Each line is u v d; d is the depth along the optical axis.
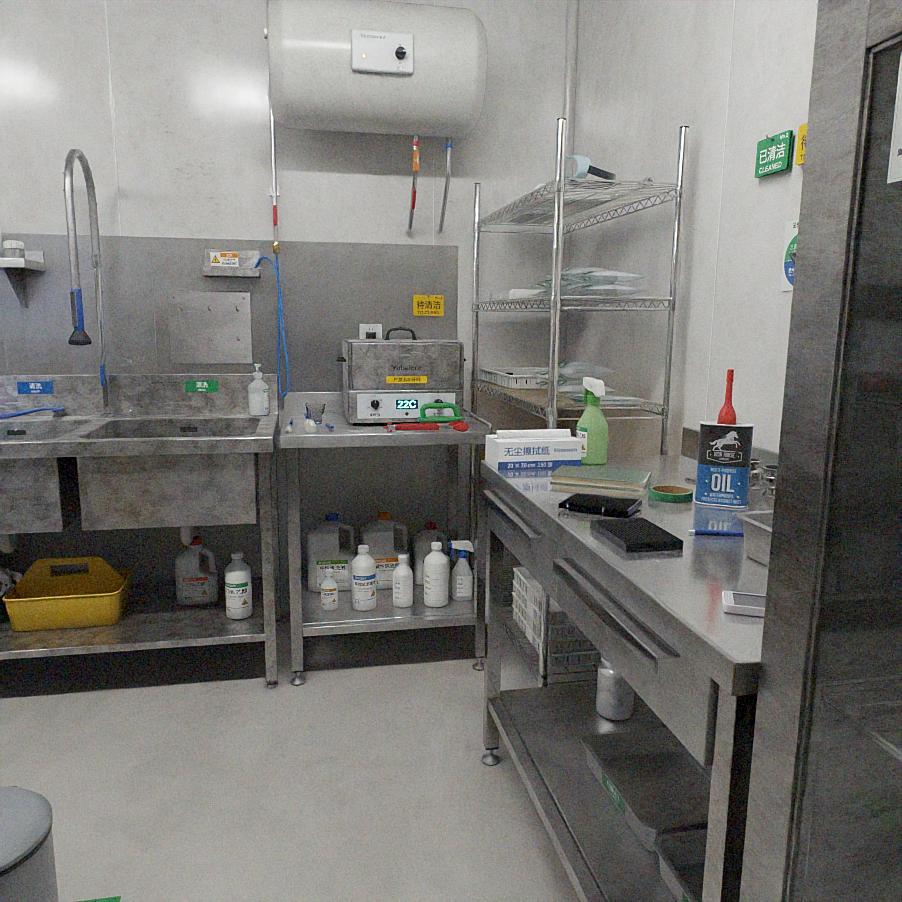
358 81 2.415
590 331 2.819
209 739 2.192
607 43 2.603
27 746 2.147
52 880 1.305
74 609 2.469
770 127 1.720
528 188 2.972
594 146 2.739
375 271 2.912
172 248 2.759
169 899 1.589
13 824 1.251
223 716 2.318
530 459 1.859
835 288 0.682
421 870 1.680
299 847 1.749
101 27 2.595
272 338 2.882
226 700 2.415
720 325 1.944
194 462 2.336
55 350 2.743
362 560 2.620
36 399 2.739
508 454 1.845
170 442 2.272
